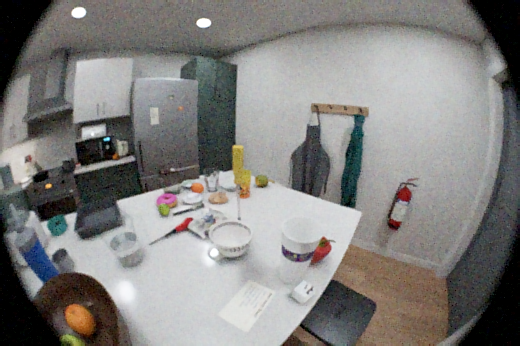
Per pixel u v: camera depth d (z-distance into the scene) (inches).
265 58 73.80
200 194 30.04
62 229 10.89
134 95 48.05
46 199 22.64
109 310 5.43
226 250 14.48
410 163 41.63
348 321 13.68
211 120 84.91
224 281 13.20
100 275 8.98
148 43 56.14
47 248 6.42
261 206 28.18
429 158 35.94
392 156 46.25
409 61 32.49
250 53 79.36
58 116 33.59
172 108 62.48
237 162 16.77
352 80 50.13
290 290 12.38
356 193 56.68
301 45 59.35
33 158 22.80
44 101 20.58
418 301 23.45
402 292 30.45
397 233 46.96
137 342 4.54
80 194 39.55
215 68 77.34
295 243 11.06
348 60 48.55
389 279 38.24
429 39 22.62
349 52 47.11
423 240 38.30
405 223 44.48
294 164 72.07
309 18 45.58
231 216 23.11
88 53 35.99
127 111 57.83
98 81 41.53
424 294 24.58
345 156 57.76
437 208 34.41
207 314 9.34
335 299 18.12
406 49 31.41
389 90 41.63
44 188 22.72
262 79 78.25
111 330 4.03
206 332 7.62
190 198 27.48
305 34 56.27
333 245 18.27
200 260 15.51
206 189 33.73
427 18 16.55
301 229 14.19
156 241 16.85
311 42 55.90
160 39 55.92
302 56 60.79
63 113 32.86
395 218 42.75
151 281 11.20
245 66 83.93
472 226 19.09
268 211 26.66
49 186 25.02
